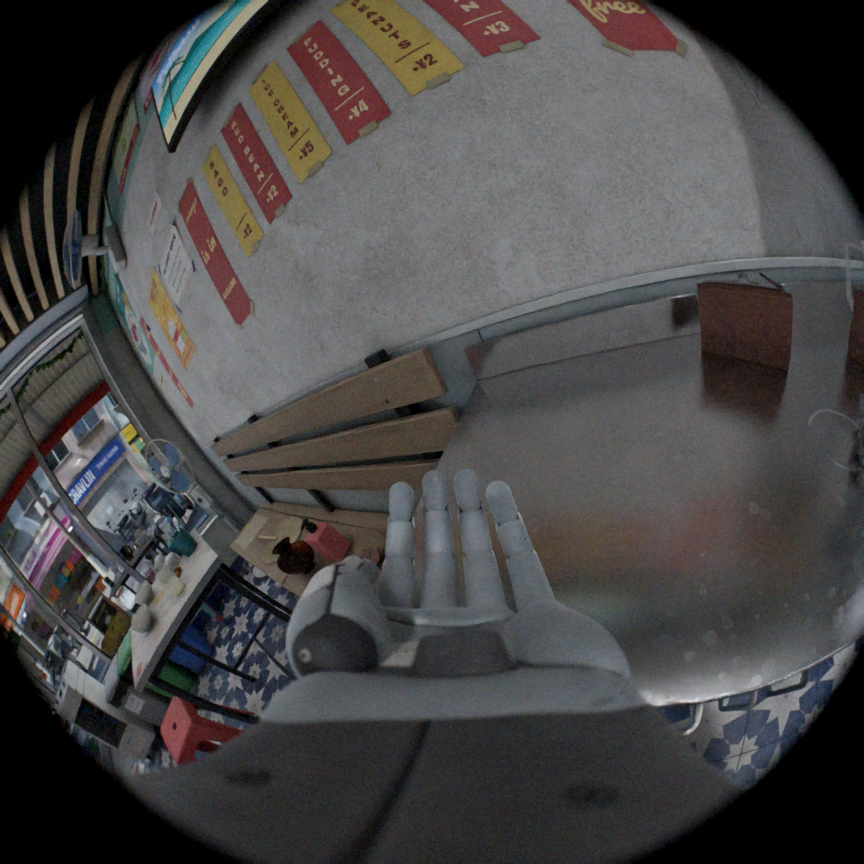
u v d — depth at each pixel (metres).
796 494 0.076
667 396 0.220
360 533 0.906
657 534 0.136
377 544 0.826
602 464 0.206
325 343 0.557
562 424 0.271
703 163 0.125
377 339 0.506
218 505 1.717
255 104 0.204
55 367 0.819
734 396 0.166
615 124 0.152
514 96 0.171
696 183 0.152
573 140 0.193
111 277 0.777
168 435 1.489
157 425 1.414
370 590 0.069
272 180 0.330
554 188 0.249
